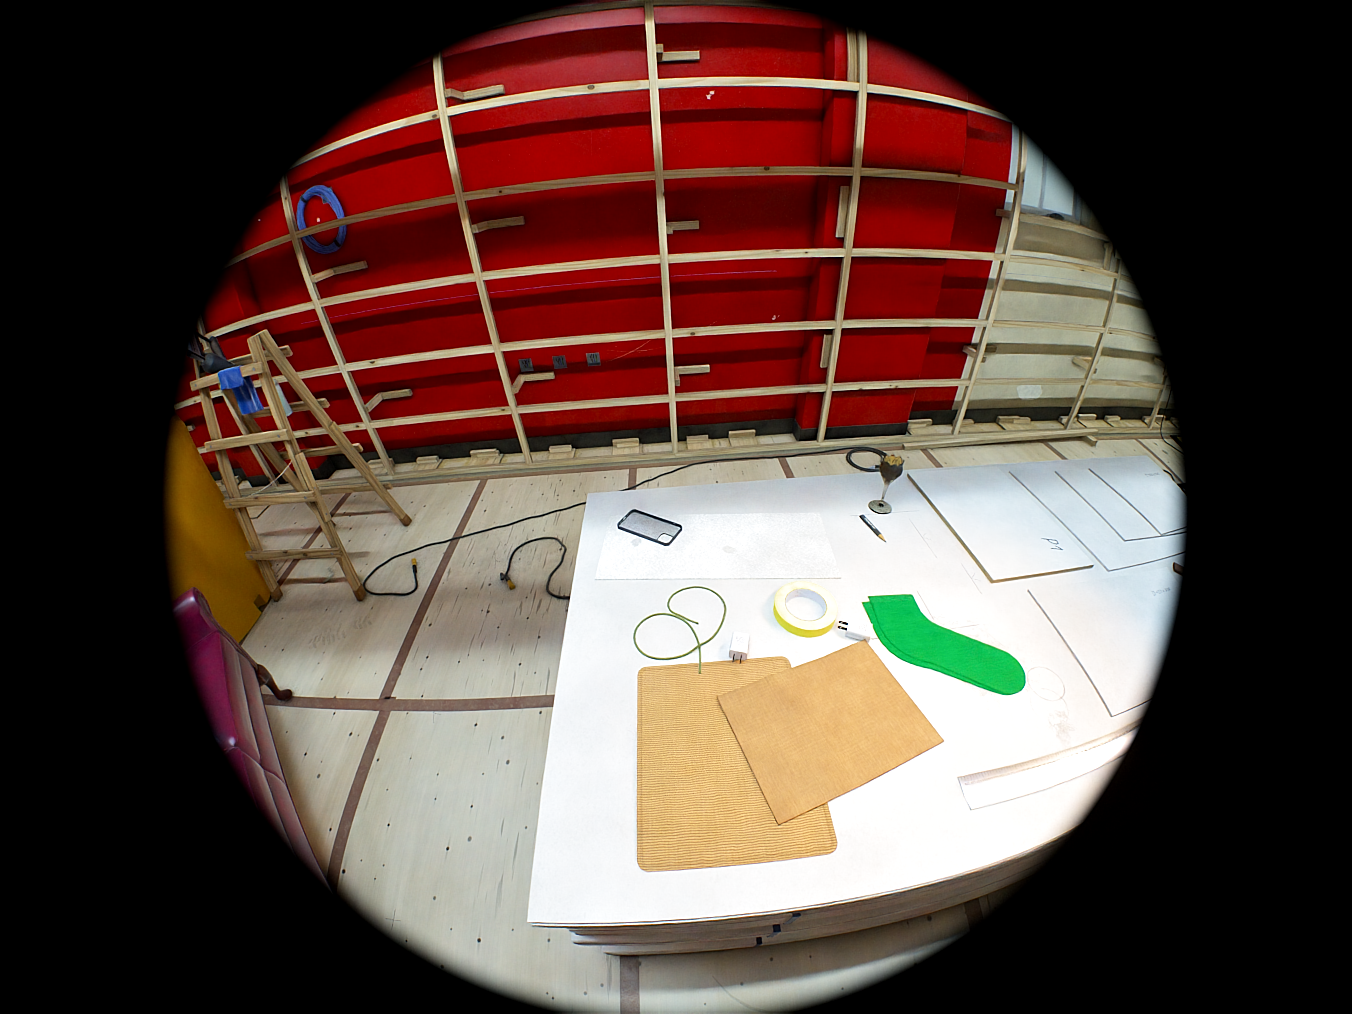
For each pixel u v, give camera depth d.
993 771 0.593
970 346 2.584
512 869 1.125
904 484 1.166
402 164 1.881
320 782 1.294
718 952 0.958
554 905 0.506
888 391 2.619
